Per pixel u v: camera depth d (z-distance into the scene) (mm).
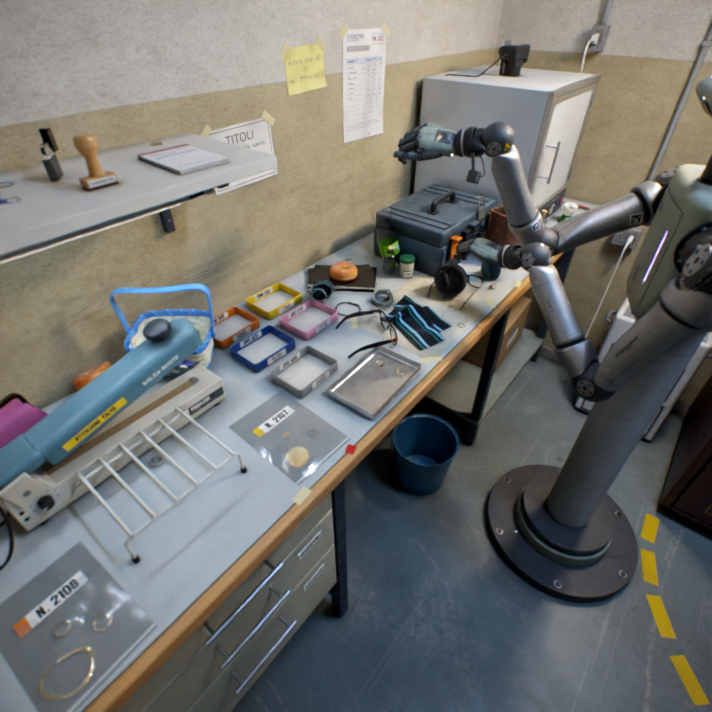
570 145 1682
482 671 1351
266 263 1362
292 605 1071
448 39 1630
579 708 1281
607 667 1360
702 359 1717
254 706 1283
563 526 1572
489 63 1931
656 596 1521
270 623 1009
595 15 1657
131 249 1011
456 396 2040
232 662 933
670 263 901
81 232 672
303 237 1446
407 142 1044
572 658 1378
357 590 1534
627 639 1419
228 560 720
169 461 872
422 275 1455
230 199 1166
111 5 801
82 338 1005
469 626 1447
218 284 1248
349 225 1612
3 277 838
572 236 1134
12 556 724
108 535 752
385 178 1670
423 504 1794
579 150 1908
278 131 1199
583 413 2188
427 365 1101
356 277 1406
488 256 1135
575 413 2188
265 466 863
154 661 614
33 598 673
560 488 1523
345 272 1365
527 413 2187
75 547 735
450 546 1657
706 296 773
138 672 601
